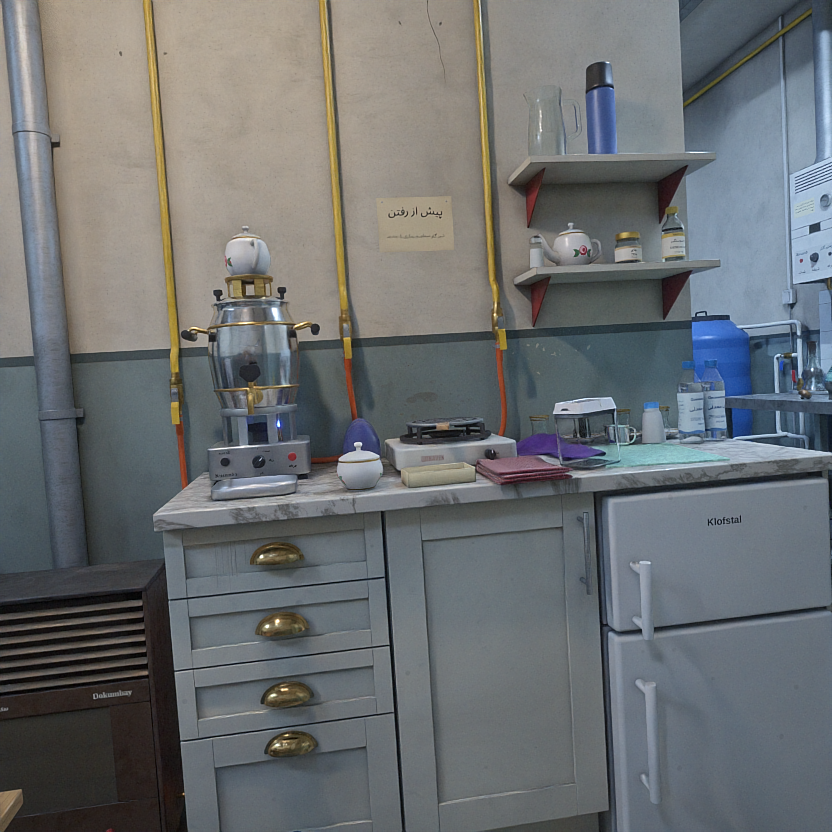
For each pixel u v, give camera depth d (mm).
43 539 1772
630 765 1409
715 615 1423
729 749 1441
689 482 1402
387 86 1852
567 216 1943
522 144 1915
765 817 1461
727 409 3602
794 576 1446
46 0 1718
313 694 1343
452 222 1894
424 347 1898
